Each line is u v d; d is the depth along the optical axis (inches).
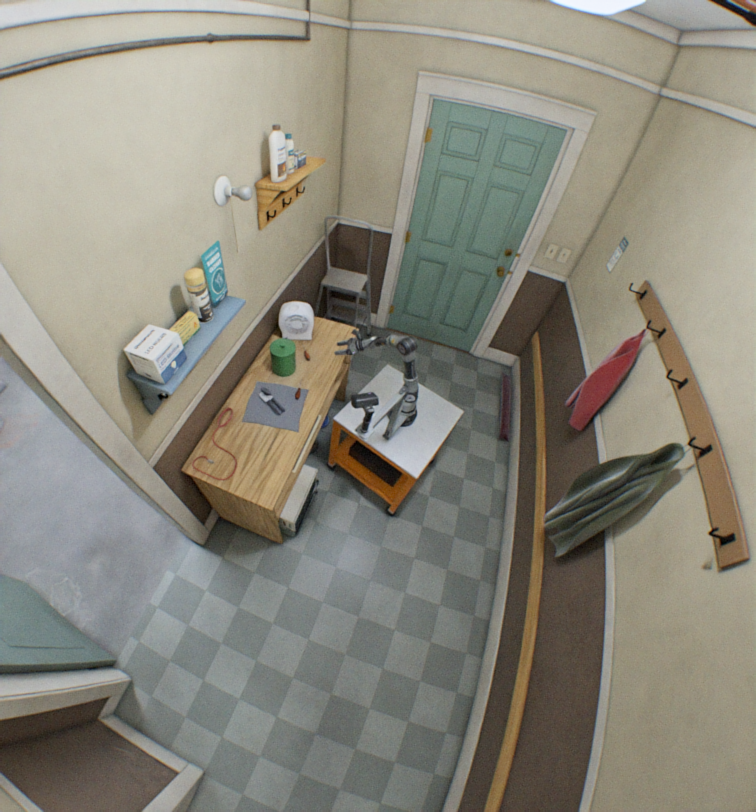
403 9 54.80
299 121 59.77
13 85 17.17
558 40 47.57
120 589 74.53
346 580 77.48
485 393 112.24
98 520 84.98
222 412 69.26
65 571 76.02
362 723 58.55
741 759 11.55
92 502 88.03
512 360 117.31
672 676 23.26
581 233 76.64
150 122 30.64
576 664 38.81
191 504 70.89
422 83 66.05
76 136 24.10
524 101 60.03
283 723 58.68
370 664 66.00
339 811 47.57
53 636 54.51
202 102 35.91
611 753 24.78
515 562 71.31
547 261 86.80
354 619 72.03
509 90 59.33
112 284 34.99
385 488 82.92
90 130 25.03
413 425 73.71
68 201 26.28
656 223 48.04
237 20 33.73
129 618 70.57
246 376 76.08
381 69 67.15
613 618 36.03
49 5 15.38
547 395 84.05
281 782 51.27
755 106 22.10
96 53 20.98
